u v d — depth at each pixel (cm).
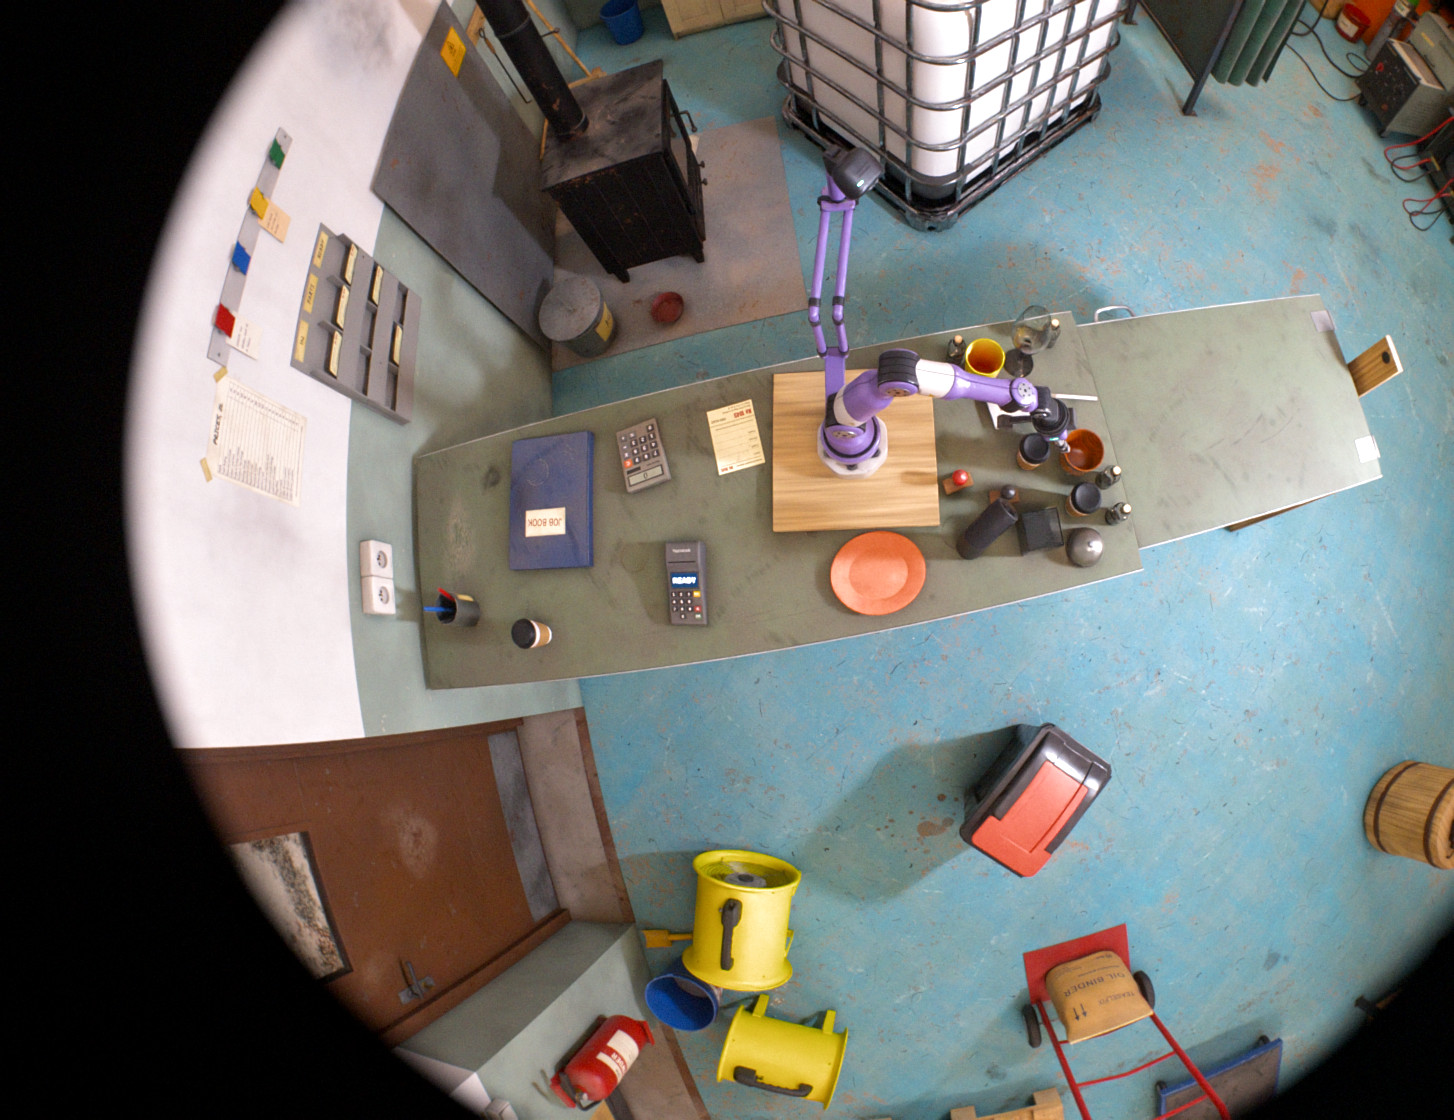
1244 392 143.8
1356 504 227.0
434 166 164.2
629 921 202.4
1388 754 199.6
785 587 137.5
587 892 205.7
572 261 269.2
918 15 160.4
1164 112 277.5
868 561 137.7
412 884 129.9
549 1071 110.6
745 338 255.2
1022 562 136.4
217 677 68.3
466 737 186.4
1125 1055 176.5
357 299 126.3
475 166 192.6
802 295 258.1
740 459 144.4
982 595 135.2
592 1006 148.9
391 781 140.1
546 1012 125.7
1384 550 221.3
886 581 136.5
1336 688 209.7
